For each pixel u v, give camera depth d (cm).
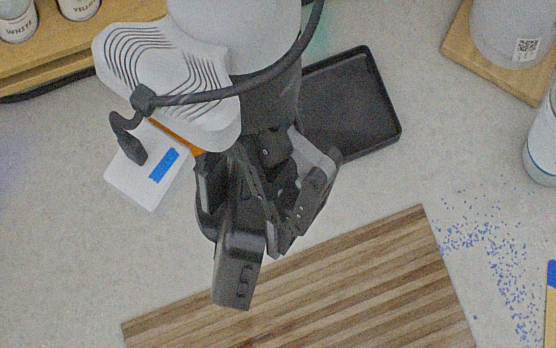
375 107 109.1
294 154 63.5
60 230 103.3
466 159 107.7
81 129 107.1
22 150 106.0
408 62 111.3
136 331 99.8
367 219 105.0
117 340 99.7
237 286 72.8
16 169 105.3
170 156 57.4
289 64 52.0
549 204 106.4
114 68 56.0
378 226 104.5
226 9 54.5
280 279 102.2
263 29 55.8
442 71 111.1
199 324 100.3
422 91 110.2
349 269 102.8
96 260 102.4
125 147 56.2
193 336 99.9
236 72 57.4
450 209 105.8
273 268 102.5
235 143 63.9
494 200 106.3
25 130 106.8
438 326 101.2
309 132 107.8
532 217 105.8
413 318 101.4
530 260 104.2
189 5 55.2
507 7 102.3
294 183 68.0
